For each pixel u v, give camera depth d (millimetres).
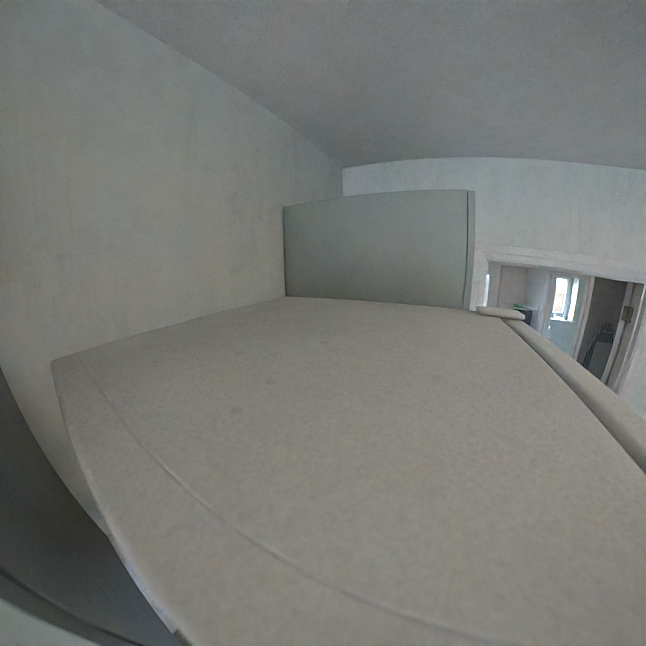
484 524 64
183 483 86
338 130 697
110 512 62
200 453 106
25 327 197
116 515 62
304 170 784
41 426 215
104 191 268
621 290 1195
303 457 109
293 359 234
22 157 149
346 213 622
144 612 156
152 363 217
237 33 263
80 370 188
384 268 617
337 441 120
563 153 547
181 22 212
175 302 442
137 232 341
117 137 255
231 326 367
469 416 132
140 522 62
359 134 722
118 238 311
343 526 72
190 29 231
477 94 409
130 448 100
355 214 611
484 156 752
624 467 64
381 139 750
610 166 499
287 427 132
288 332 328
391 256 600
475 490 80
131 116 260
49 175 187
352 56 347
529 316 2651
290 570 55
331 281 701
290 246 734
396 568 54
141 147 298
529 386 157
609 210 555
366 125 656
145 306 381
